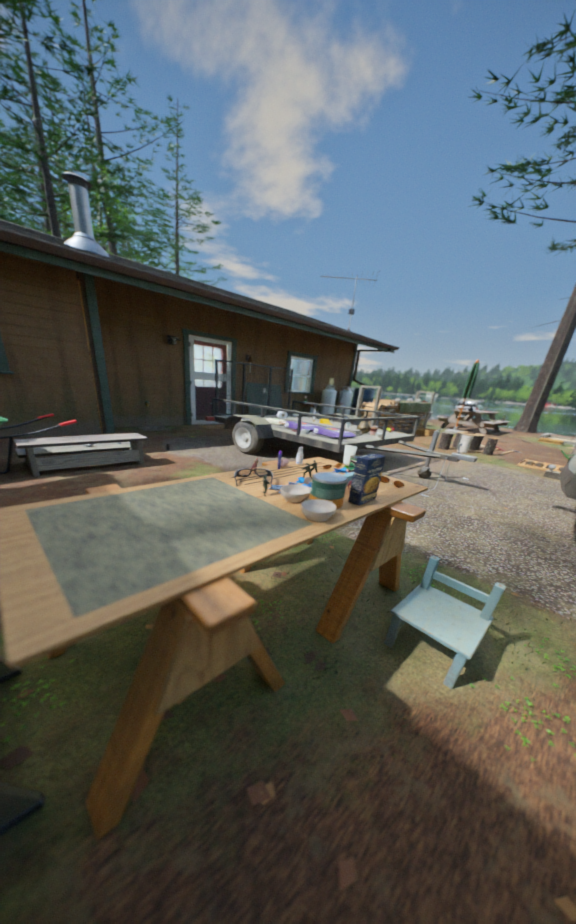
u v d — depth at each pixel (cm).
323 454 413.3
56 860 56.2
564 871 59.7
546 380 886.8
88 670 92.0
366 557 106.2
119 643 101.9
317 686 92.6
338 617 108.9
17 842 57.9
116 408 482.4
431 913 53.6
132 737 57.5
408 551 176.3
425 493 283.0
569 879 58.7
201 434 488.4
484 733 83.3
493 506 262.7
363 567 106.3
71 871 55.1
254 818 63.6
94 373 401.8
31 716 78.8
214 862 57.4
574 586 154.9
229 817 63.4
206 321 529.1
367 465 92.7
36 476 247.9
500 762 76.9
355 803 67.1
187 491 99.2
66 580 53.4
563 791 72.1
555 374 884.4
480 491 302.7
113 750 60.9
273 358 655.2
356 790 69.3
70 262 319.6
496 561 173.0
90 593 50.7
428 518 226.0
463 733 82.8
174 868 56.3
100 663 94.5
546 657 108.1
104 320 431.6
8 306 328.4
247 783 69.0
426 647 110.2
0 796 56.4
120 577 55.3
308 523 83.0
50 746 72.9
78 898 52.3
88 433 421.9
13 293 327.7
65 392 388.3
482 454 508.9
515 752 79.3
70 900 52.1
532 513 253.3
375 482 100.6
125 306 442.7
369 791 69.3
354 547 109.8
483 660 106.6
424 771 73.8
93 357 394.9
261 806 65.5
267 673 82.2
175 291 396.6
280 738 78.3
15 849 57.0
